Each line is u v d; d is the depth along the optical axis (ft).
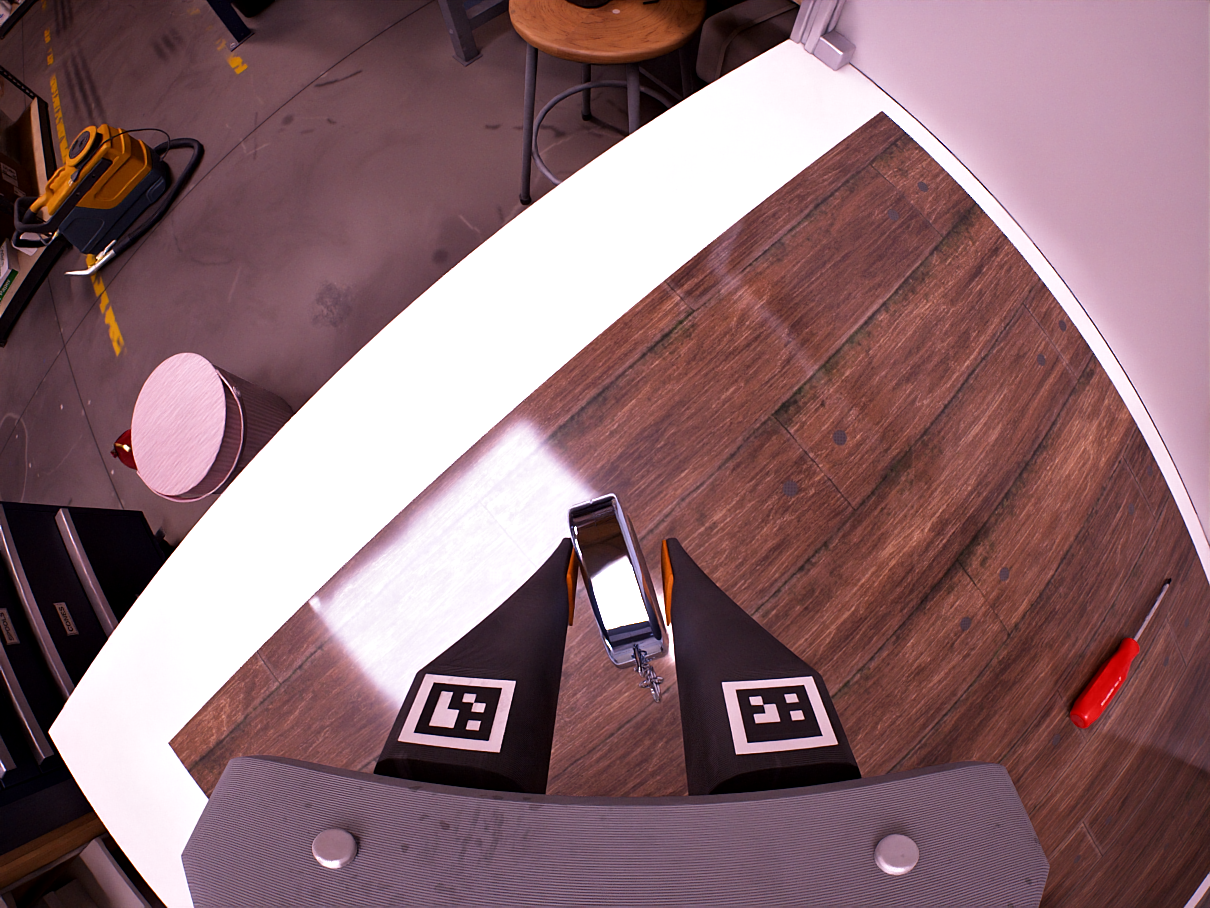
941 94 1.223
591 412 1.289
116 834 1.155
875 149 1.365
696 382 1.290
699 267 1.327
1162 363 1.082
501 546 1.257
